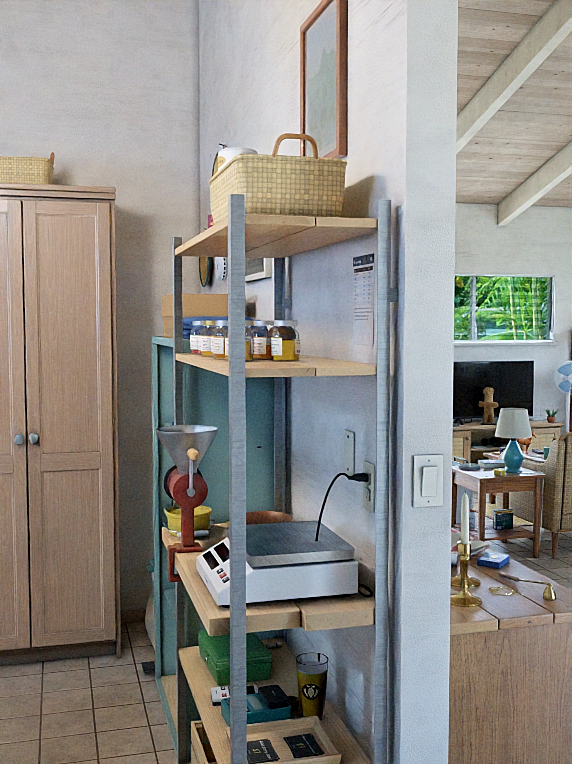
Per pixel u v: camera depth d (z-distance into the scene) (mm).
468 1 5298
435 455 1843
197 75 4278
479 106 6339
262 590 1876
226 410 2697
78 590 3790
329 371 1808
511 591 2202
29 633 3739
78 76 4129
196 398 2669
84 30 4122
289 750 2019
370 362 2009
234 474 1765
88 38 4129
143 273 4272
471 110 6461
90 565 3797
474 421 8478
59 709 3378
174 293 2575
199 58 4252
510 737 2037
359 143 2055
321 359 2165
